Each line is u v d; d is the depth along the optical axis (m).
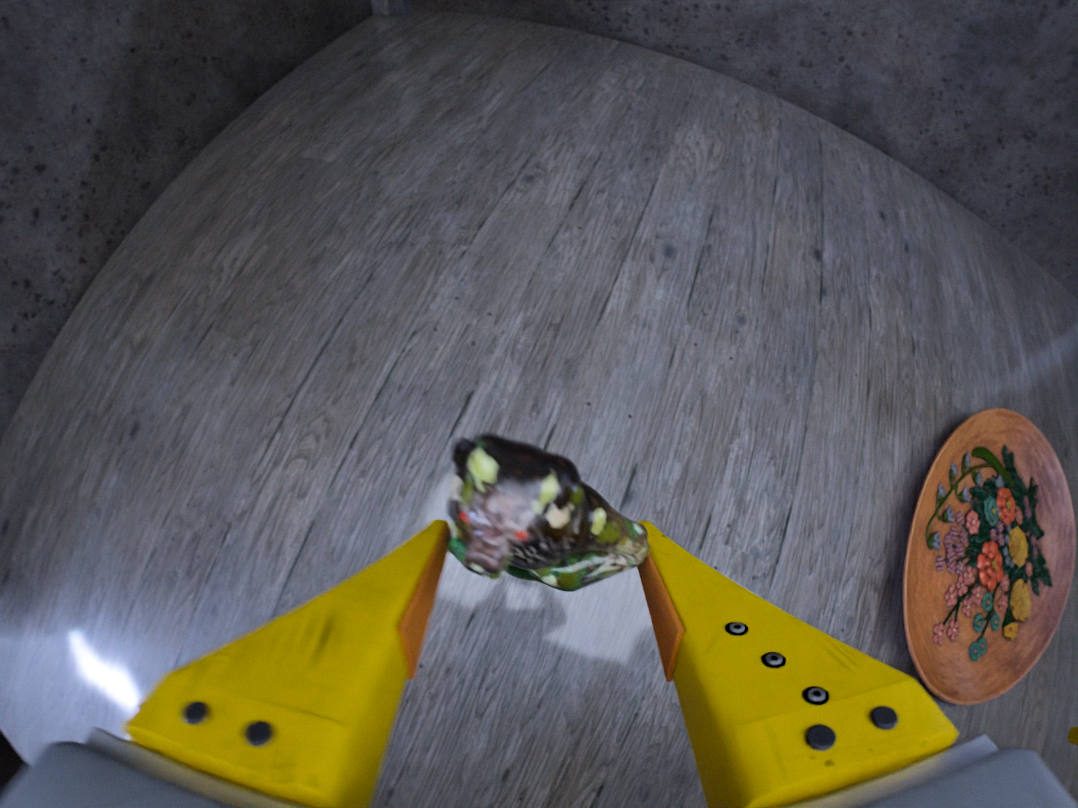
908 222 0.543
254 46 0.506
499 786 0.284
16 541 0.306
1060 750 0.260
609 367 0.418
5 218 0.278
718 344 0.433
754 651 0.065
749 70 0.614
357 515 0.360
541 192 0.494
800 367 0.430
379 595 0.083
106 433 0.365
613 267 0.459
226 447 0.372
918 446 0.406
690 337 0.434
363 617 0.075
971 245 0.550
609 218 0.484
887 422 0.414
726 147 0.554
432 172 0.501
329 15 0.603
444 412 0.395
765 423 0.406
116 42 0.304
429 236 0.464
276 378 0.399
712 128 0.570
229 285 0.436
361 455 0.378
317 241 0.459
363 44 0.641
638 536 0.094
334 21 0.623
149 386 0.388
